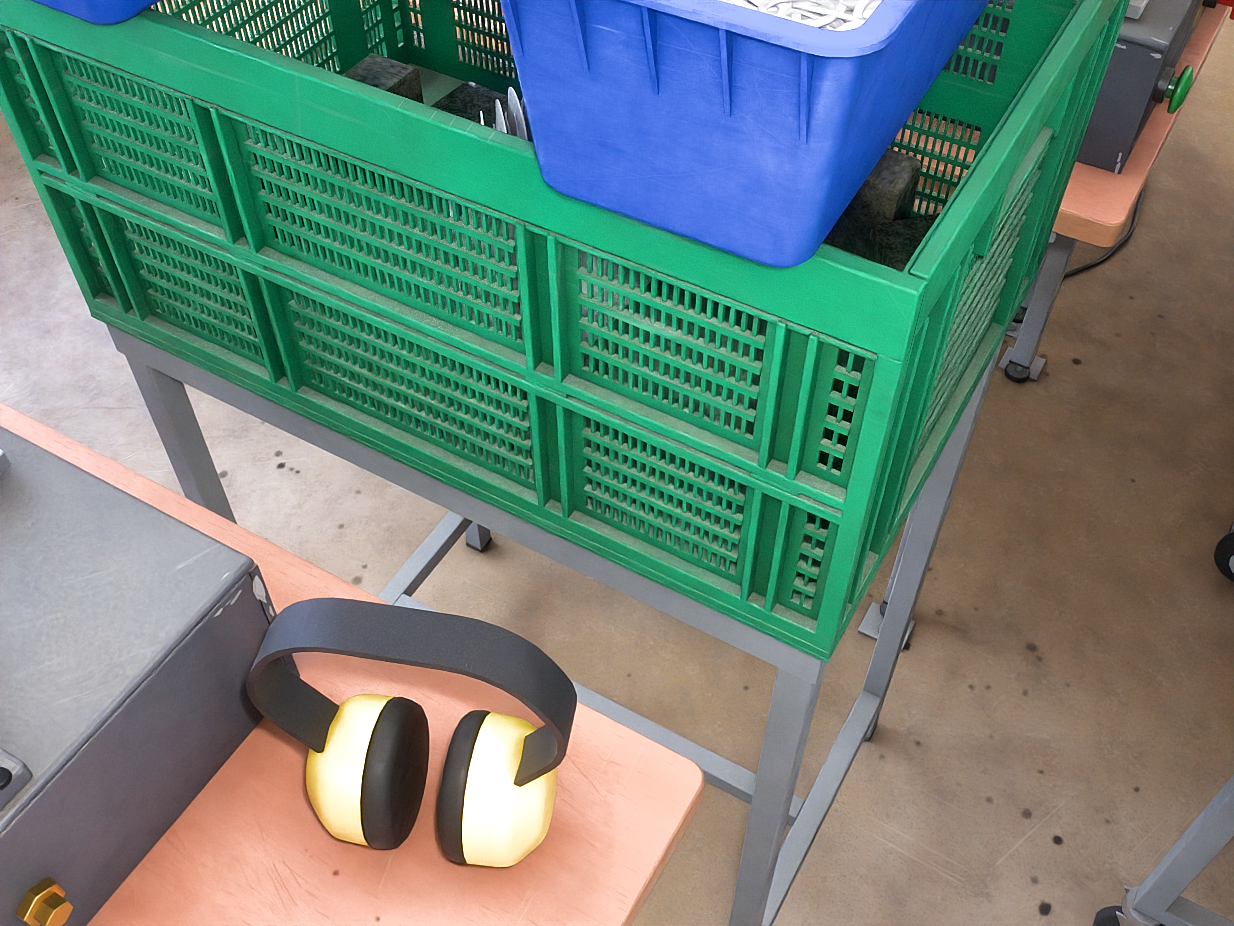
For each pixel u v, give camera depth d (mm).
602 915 642
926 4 489
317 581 779
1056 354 1904
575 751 702
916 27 492
